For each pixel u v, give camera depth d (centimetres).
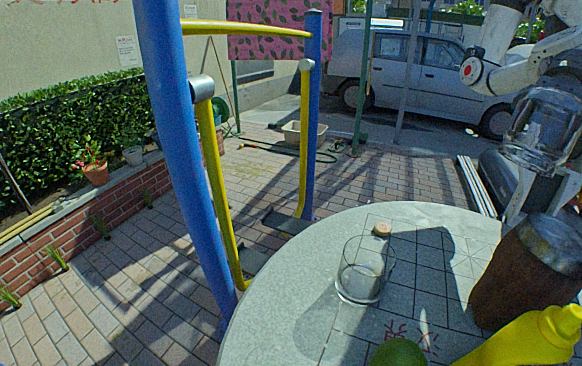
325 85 387.1
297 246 45.5
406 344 22.2
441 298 33.4
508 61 267.5
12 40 103.7
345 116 368.9
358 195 180.9
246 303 34.6
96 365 70.7
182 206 50.4
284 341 29.4
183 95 39.4
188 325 92.4
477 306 29.5
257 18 189.4
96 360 72.5
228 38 211.5
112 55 176.5
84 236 124.2
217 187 59.1
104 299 98.3
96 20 153.0
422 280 36.9
